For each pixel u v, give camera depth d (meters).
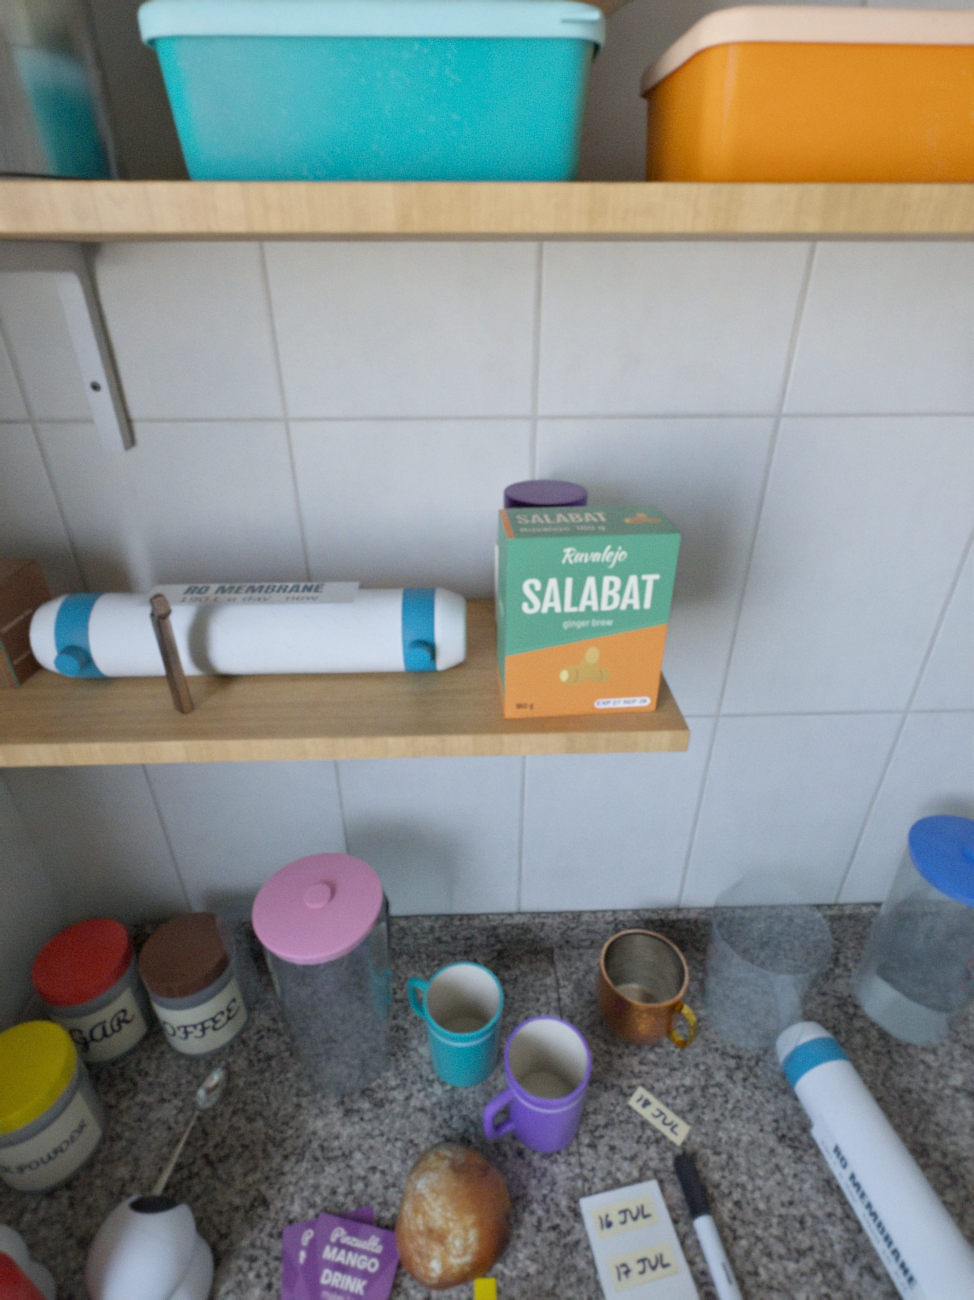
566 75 0.296
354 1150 0.665
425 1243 0.562
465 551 0.609
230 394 0.537
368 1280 0.573
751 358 0.536
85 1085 0.648
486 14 0.281
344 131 0.305
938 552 0.625
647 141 0.398
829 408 0.557
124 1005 0.714
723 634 0.660
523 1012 0.786
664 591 0.427
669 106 0.357
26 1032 0.634
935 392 0.554
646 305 0.515
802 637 0.665
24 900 0.750
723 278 0.507
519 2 0.280
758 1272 0.585
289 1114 0.693
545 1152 0.661
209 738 0.448
